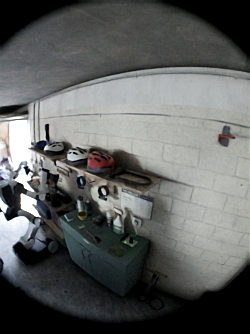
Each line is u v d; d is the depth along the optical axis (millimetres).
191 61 630
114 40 505
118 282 1064
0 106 1979
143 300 1097
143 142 1055
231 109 633
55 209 1572
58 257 1710
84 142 1461
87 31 411
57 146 1566
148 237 1190
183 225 962
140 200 1162
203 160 811
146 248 1165
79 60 734
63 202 1742
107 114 1208
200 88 722
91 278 1436
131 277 1106
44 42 436
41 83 1147
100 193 1336
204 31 310
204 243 862
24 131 5628
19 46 396
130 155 1147
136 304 1052
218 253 784
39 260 1558
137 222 1178
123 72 1010
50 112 1828
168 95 863
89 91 1289
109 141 1252
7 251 1496
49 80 1095
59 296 1054
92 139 1379
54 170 2023
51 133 1890
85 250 1259
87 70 945
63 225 1428
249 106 551
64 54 615
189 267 960
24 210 1536
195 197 879
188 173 888
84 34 433
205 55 507
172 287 1107
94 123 1323
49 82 1162
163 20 313
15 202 1377
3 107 2187
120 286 1068
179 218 976
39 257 1541
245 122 593
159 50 575
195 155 839
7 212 1334
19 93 1370
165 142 951
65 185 1895
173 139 911
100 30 411
